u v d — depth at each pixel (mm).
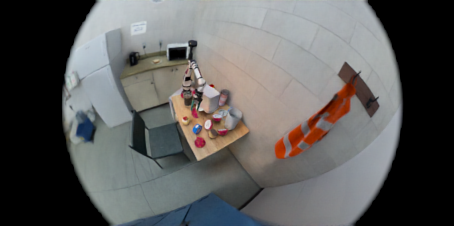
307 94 500
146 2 508
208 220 208
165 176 909
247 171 1311
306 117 536
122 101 884
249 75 834
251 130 1007
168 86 1502
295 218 238
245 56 801
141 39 950
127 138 969
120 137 895
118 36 509
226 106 1174
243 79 903
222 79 1162
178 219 266
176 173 1007
